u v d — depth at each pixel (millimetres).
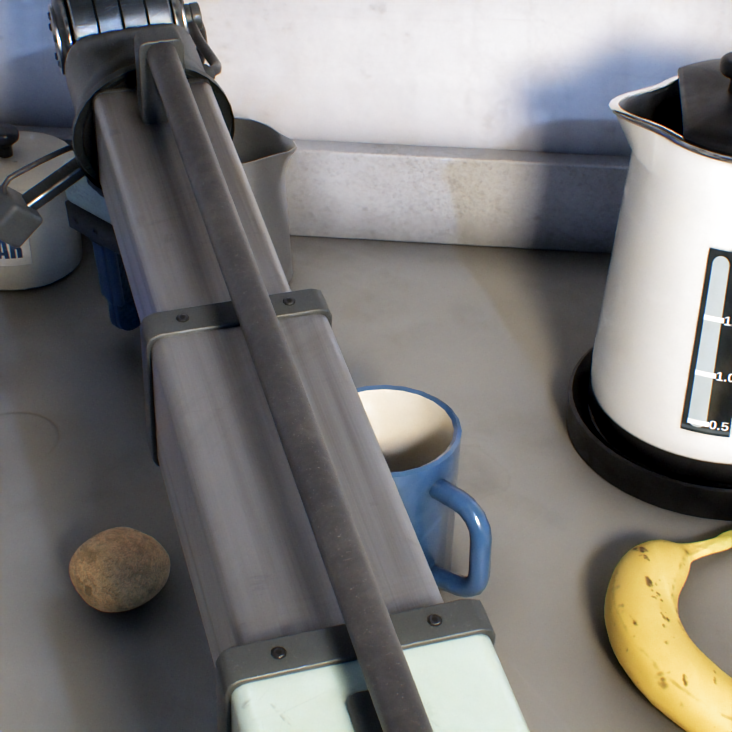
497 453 994
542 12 1116
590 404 997
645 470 944
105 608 863
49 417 1025
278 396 614
